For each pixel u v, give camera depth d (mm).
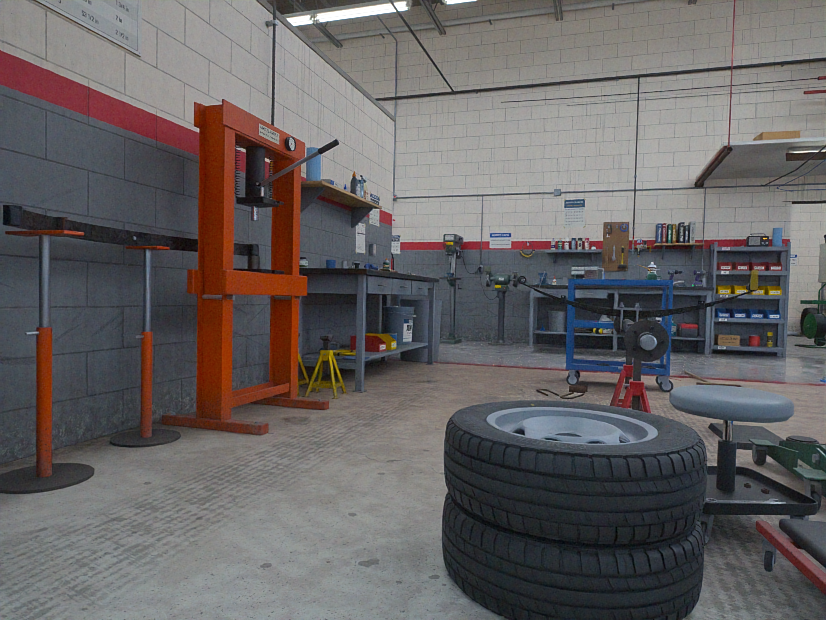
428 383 4506
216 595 1287
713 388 1804
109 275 2654
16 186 2219
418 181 9260
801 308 13168
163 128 2950
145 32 2815
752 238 7609
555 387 4452
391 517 1764
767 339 7613
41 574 1363
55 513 1734
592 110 8411
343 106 4976
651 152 8177
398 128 9345
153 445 2506
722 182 7906
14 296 2225
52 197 2366
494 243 8898
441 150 9130
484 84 8893
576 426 1514
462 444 1296
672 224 7931
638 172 8236
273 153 3231
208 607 1237
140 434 2609
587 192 8459
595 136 8406
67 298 2448
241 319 3649
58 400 2422
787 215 7675
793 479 2243
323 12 6716
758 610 1277
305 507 1830
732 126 7853
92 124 2540
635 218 8263
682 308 3459
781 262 7652
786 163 6937
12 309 2219
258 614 1215
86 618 1185
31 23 2256
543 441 1202
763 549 1464
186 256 3145
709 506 1590
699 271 7510
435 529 1680
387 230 6101
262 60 3781
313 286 4171
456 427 1367
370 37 9459
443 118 9108
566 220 8557
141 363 2596
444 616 1224
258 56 3736
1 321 2180
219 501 1865
